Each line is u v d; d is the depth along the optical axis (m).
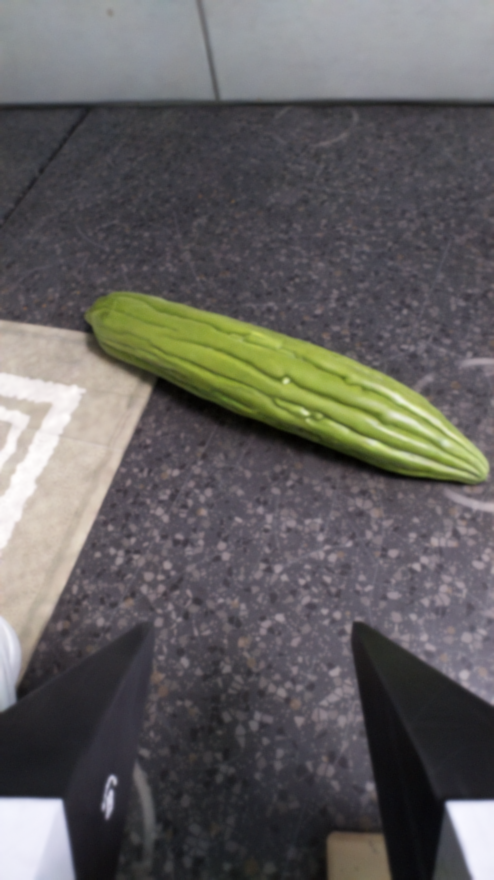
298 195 0.324
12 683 0.187
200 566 0.215
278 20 0.338
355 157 0.335
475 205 0.297
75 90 0.418
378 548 0.207
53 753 0.075
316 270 0.289
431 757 0.074
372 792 0.168
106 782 0.085
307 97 0.374
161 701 0.191
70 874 0.068
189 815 0.172
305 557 0.210
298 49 0.350
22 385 0.276
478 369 0.242
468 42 0.319
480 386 0.237
